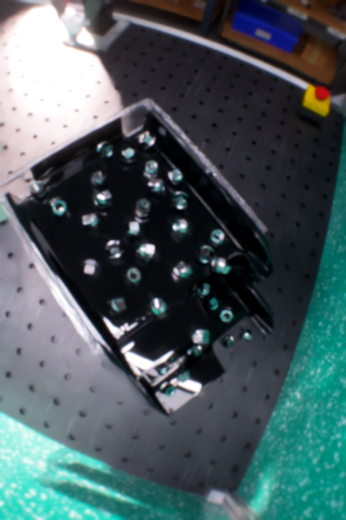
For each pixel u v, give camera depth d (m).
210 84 0.810
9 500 0.256
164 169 0.520
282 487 0.401
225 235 0.479
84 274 0.456
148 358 0.421
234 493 0.504
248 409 0.577
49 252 0.437
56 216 0.478
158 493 0.465
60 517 0.271
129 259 0.470
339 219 0.670
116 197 0.497
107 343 0.396
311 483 0.347
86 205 0.488
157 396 0.533
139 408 0.560
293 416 0.499
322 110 0.769
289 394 0.554
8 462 0.347
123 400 0.562
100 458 0.521
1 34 0.817
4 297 0.594
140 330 0.437
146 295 0.457
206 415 0.567
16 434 0.463
